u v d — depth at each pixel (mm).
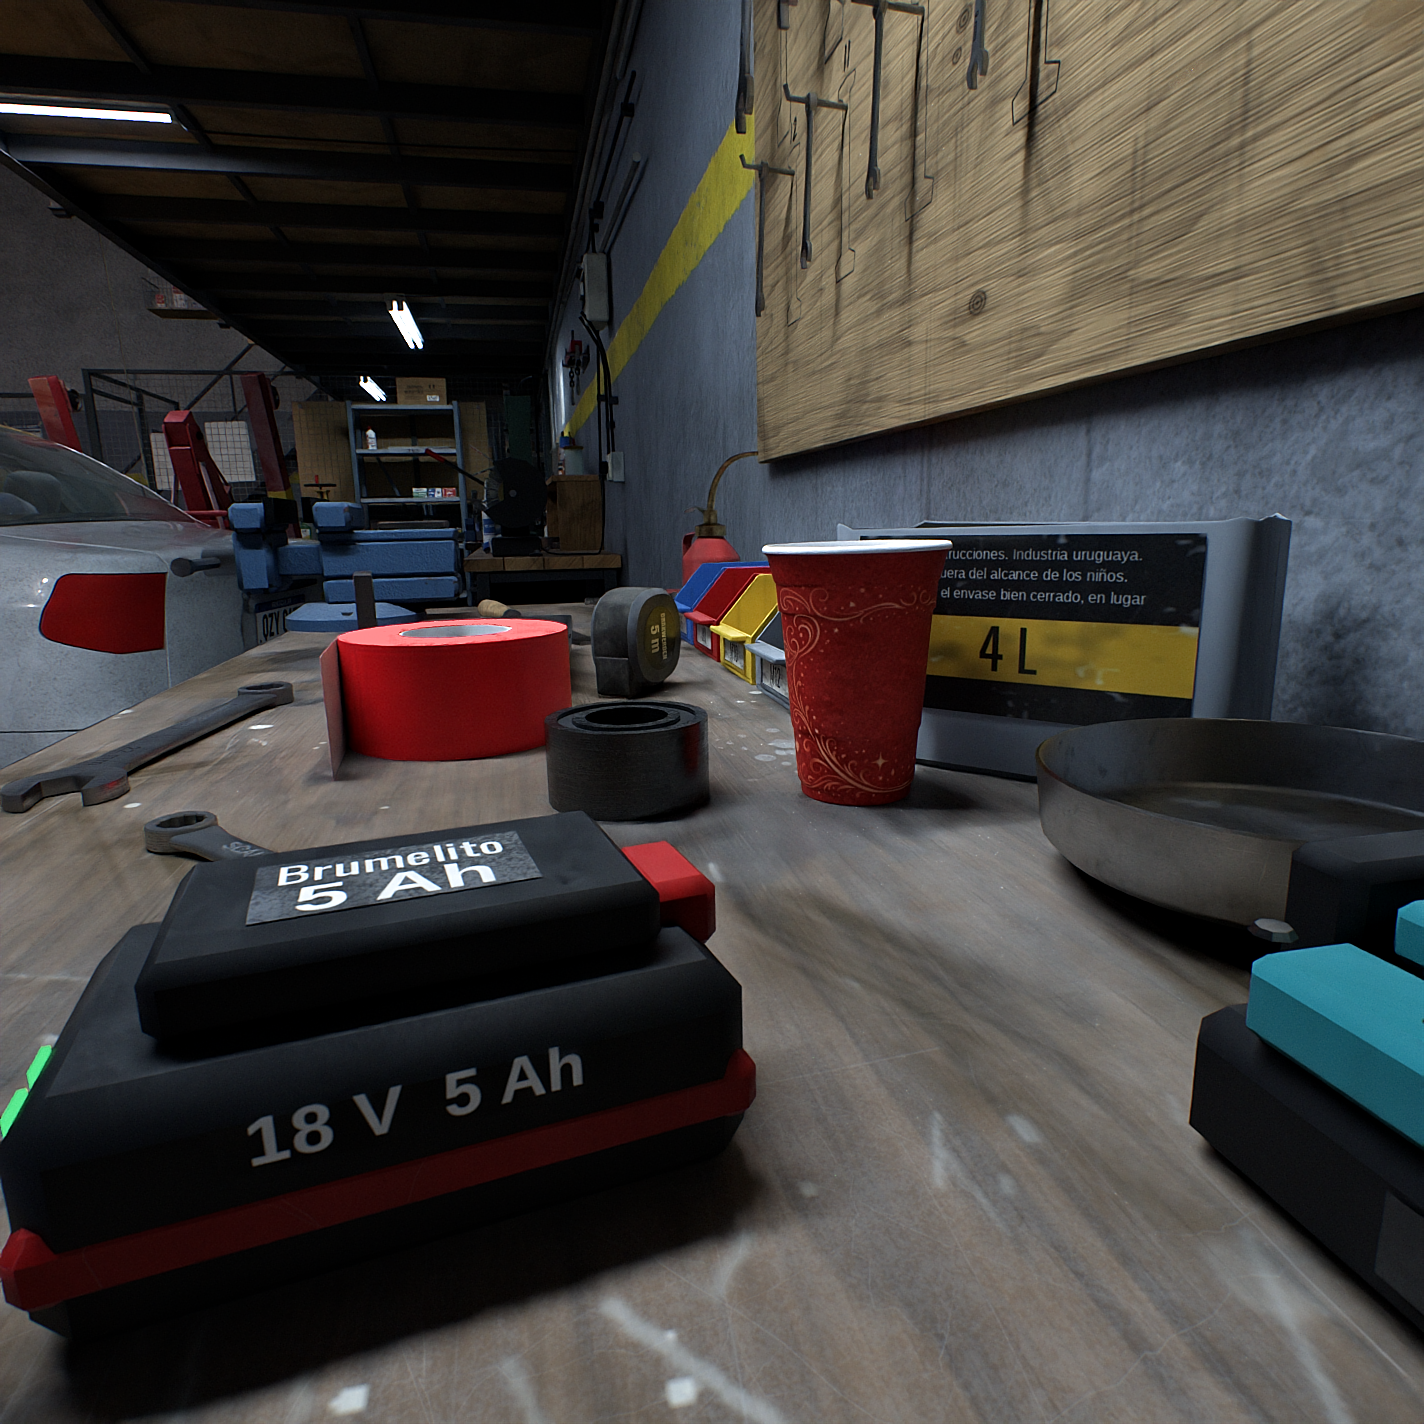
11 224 8764
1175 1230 156
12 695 2066
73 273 8946
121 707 2192
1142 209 502
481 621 576
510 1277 149
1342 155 383
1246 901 234
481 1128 149
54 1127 128
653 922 168
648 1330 139
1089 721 393
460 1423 125
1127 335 521
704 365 1711
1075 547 384
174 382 9311
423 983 153
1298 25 399
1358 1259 139
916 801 393
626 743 368
